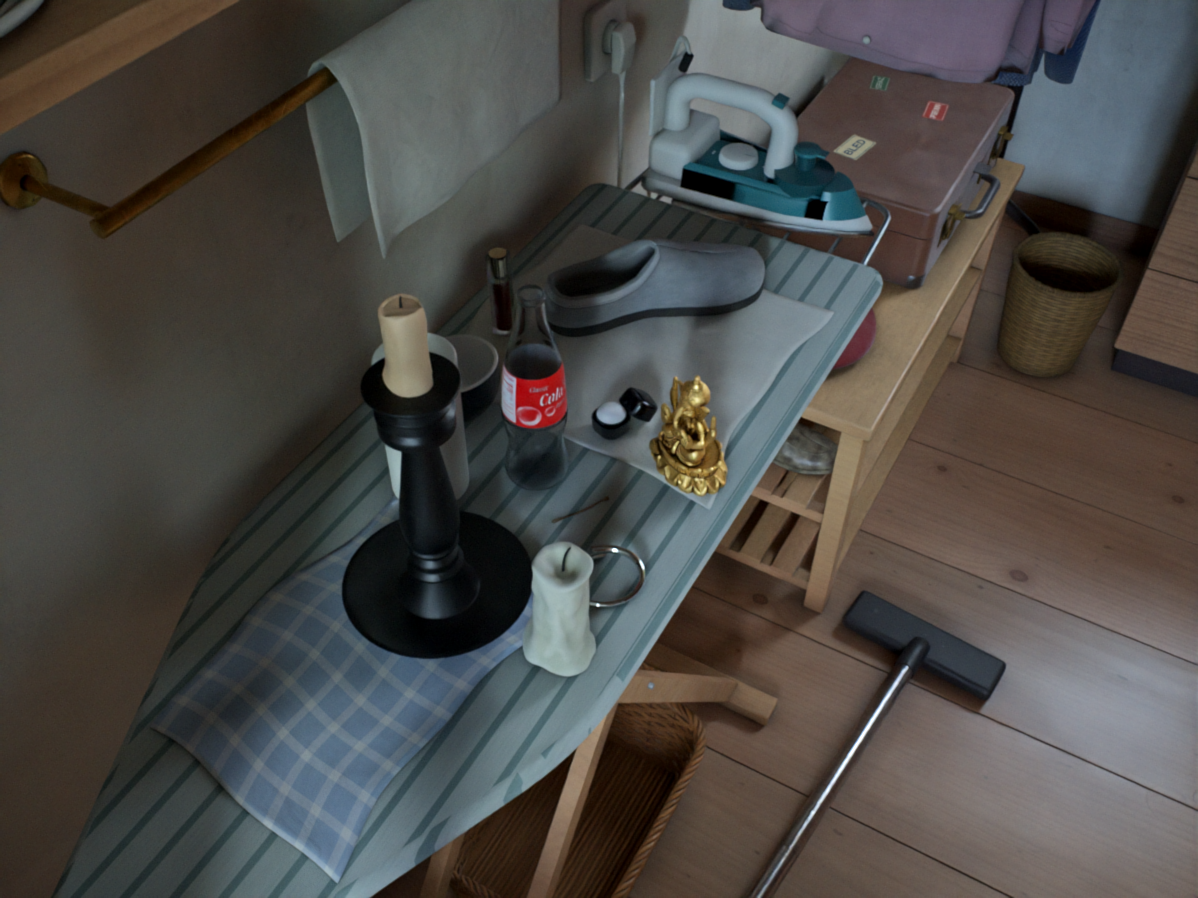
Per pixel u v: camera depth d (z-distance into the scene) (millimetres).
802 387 1170
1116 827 1751
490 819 1744
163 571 1012
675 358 1200
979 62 1333
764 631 2004
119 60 522
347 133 915
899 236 1858
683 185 1401
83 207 717
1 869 967
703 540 1030
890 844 1733
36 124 738
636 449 1107
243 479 1065
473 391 1082
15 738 925
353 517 1049
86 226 802
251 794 857
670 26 1522
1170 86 2502
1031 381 2452
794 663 1958
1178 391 2429
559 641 898
